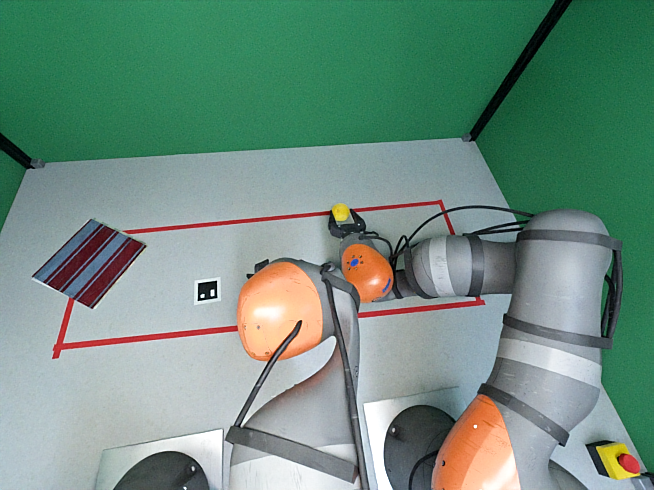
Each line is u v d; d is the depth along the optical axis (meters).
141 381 0.782
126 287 0.897
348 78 0.970
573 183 0.878
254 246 0.990
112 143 1.062
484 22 0.872
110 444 0.715
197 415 0.755
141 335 0.836
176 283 0.913
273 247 0.993
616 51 0.734
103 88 0.880
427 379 0.831
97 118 0.965
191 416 0.753
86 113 0.944
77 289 0.881
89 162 1.109
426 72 0.992
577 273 0.417
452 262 0.562
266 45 0.840
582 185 0.853
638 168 0.714
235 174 1.128
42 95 0.872
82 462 0.696
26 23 0.713
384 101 1.073
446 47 0.924
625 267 0.764
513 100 1.068
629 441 0.792
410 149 1.253
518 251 0.501
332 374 0.313
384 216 1.082
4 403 0.740
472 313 0.931
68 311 0.853
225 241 0.992
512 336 0.468
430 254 0.591
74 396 0.757
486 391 0.457
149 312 0.867
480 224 1.094
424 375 0.836
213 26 0.777
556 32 0.882
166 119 1.006
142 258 0.944
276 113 1.050
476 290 0.568
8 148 0.984
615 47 0.735
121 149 1.091
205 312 0.878
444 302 0.942
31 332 0.820
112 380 0.779
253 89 0.955
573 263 0.420
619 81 0.735
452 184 1.177
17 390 0.754
